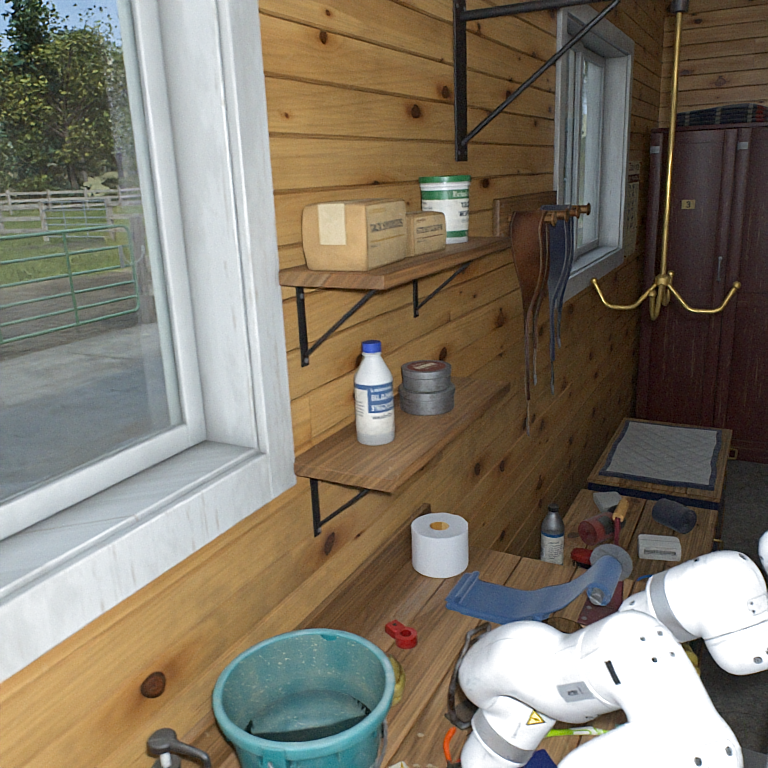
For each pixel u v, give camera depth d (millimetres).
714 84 4279
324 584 1366
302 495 1270
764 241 3937
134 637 942
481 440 2085
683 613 770
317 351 1268
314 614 1312
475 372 1991
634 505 2744
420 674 1277
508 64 1991
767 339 4057
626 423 3559
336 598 1363
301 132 1165
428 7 1525
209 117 1013
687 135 3971
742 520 3623
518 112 2103
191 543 997
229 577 1108
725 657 737
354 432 1332
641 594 835
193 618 1042
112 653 911
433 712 1186
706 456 3126
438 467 1815
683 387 4341
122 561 888
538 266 2023
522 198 2133
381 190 1419
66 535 878
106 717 912
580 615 1415
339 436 1315
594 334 3353
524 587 1529
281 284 1117
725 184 3947
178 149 1054
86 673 877
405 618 1440
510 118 2045
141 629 952
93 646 883
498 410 2201
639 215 4161
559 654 717
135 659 948
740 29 4147
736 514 3687
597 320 3399
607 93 3506
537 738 814
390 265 1130
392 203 1129
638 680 620
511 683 738
